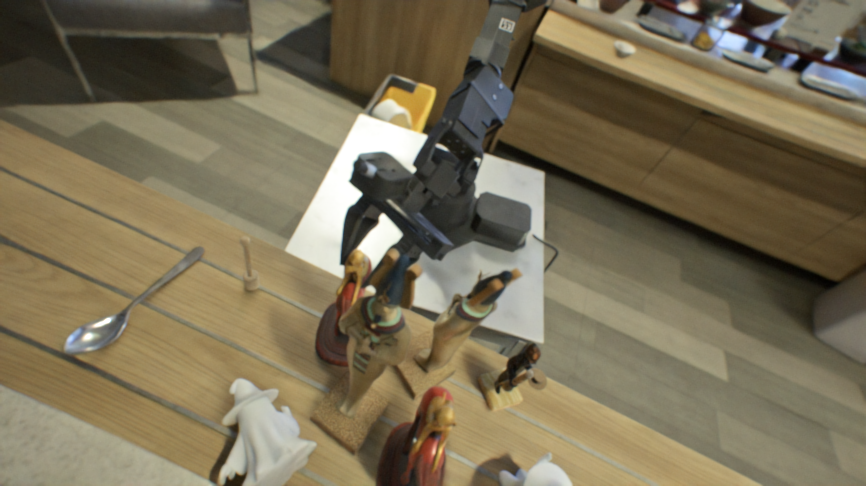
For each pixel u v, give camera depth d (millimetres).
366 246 759
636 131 1962
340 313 506
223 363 542
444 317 439
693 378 1696
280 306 608
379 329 391
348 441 497
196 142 1852
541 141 2165
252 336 572
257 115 2058
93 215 631
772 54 1740
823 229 1982
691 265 2124
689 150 1939
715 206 2077
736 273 2164
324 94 2296
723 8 1701
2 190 625
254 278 597
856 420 1761
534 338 721
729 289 2076
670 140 1938
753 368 1802
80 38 2089
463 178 481
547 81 1950
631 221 2236
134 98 1928
